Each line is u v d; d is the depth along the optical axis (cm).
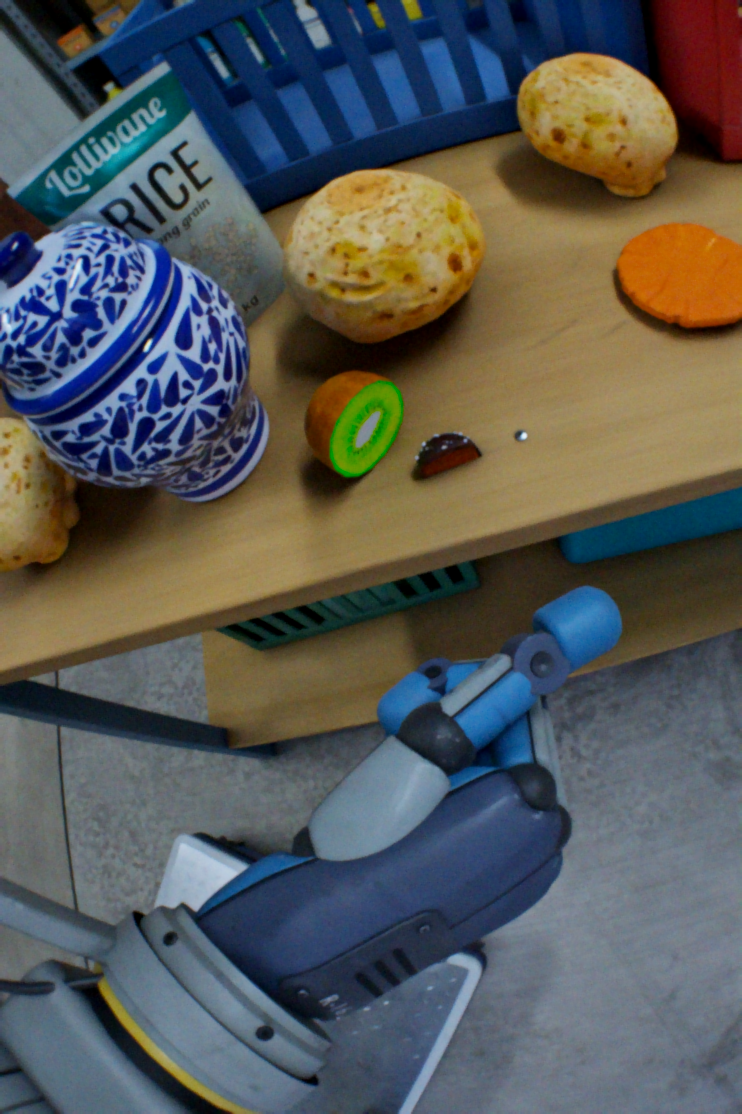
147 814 127.5
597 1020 85.1
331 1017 12.4
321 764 118.8
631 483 28.9
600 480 29.5
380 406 31.1
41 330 21.5
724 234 31.4
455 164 40.9
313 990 11.3
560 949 92.7
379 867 12.1
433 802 12.8
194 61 30.3
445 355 34.8
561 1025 87.0
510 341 33.7
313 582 33.0
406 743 13.5
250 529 35.3
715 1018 77.0
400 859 12.1
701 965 82.4
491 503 31.0
